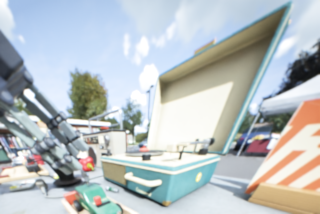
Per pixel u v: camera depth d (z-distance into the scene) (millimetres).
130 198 299
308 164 196
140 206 260
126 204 271
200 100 364
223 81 314
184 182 240
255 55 265
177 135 445
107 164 375
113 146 515
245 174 2987
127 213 210
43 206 277
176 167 199
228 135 332
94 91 22101
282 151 212
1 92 121
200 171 271
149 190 263
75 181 411
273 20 224
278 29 214
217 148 358
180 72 378
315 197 188
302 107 182
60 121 199
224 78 312
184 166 213
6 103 127
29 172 558
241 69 285
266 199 234
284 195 213
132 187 313
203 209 239
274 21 225
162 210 241
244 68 281
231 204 253
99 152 616
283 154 213
